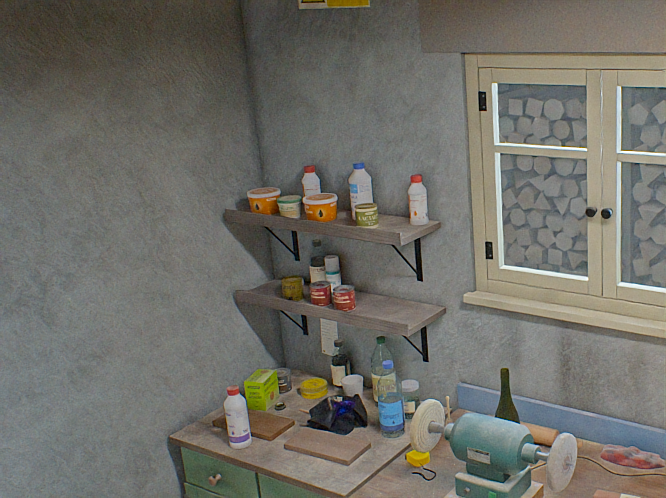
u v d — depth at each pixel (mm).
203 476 2735
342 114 2749
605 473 2404
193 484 2789
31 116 2251
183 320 2777
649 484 2343
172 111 2647
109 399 2562
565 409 2597
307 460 2566
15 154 2225
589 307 2499
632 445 2506
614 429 2522
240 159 2917
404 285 2817
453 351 2788
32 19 2225
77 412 2471
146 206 2601
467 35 2425
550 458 2065
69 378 2436
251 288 3031
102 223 2474
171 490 2812
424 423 2291
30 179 2268
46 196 2313
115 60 2452
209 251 2841
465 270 2670
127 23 2473
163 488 2781
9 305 2256
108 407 2562
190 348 2816
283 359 3220
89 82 2388
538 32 2309
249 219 2789
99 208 2460
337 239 2915
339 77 2713
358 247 2875
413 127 2619
